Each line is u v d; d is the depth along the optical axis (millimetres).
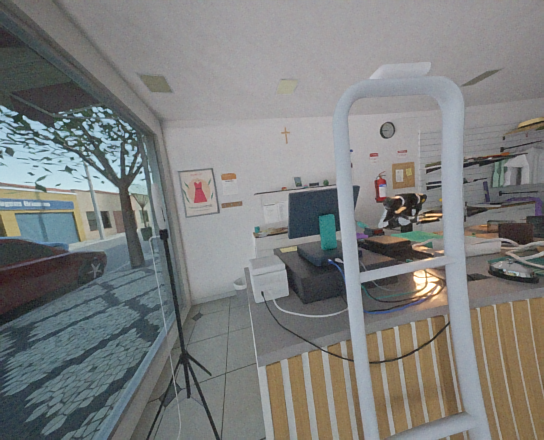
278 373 424
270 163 2347
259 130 2287
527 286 585
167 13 1022
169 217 1997
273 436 430
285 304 595
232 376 1261
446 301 531
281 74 1550
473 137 2983
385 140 2689
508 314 561
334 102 2127
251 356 1395
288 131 2368
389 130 2674
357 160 2616
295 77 1610
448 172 407
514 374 575
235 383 1212
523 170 2820
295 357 431
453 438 542
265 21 1110
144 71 1367
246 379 1227
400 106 2503
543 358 592
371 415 391
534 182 2863
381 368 495
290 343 434
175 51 1231
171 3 982
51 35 914
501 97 2844
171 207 2017
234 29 1132
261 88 1695
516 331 579
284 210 2432
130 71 1359
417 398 513
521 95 2927
